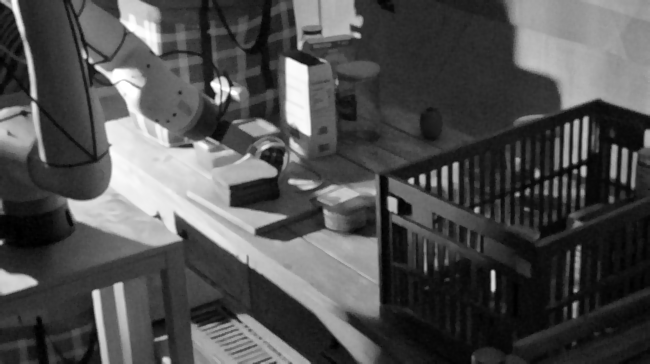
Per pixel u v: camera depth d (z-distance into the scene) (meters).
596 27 2.397
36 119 2.106
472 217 1.741
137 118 2.852
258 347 2.985
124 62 2.360
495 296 1.760
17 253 2.287
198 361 3.052
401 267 1.923
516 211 2.385
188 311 2.373
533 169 2.116
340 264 2.205
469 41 2.762
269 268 2.251
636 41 2.305
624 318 1.667
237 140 2.449
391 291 1.965
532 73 2.607
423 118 2.746
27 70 4.281
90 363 3.258
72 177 2.126
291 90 2.684
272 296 2.317
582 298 1.729
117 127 2.944
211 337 3.043
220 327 3.086
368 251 2.250
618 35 2.348
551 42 2.534
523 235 1.668
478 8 2.677
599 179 2.214
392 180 1.877
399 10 2.965
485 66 2.737
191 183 2.594
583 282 1.732
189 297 3.763
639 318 1.833
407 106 3.042
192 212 2.490
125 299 3.057
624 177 2.456
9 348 3.142
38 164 2.167
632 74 2.362
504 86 2.699
